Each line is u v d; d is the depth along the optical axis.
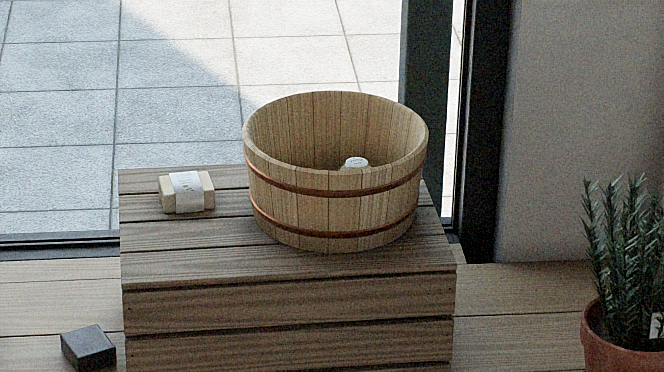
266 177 1.836
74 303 2.138
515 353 2.047
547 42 2.087
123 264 1.831
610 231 1.856
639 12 2.079
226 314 1.832
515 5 2.095
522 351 2.052
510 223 2.220
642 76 2.126
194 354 1.853
